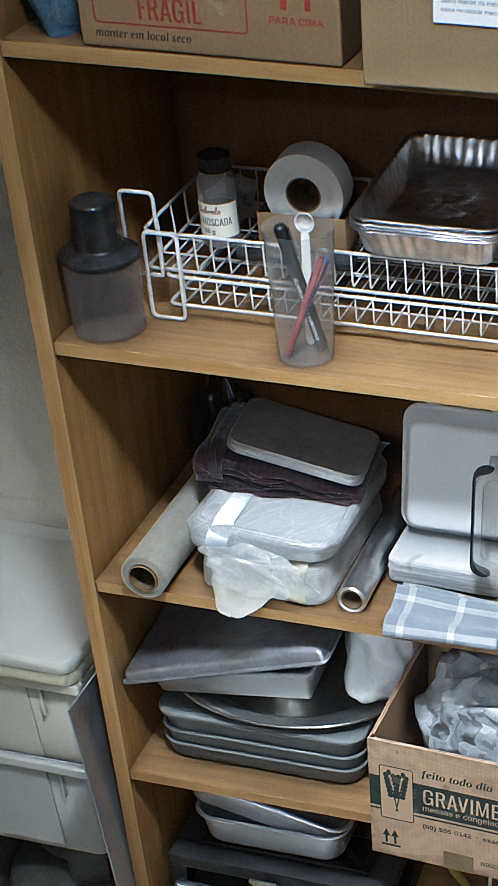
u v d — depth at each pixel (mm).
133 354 2037
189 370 2030
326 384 1989
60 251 2018
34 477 2825
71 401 2136
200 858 2707
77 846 2887
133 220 2233
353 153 2275
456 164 2165
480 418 2203
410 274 2233
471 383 1967
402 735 2413
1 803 2856
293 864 2696
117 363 2256
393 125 2234
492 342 2012
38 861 3027
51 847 2938
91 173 2089
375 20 1641
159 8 1748
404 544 2288
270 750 2488
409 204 2070
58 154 1995
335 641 2325
